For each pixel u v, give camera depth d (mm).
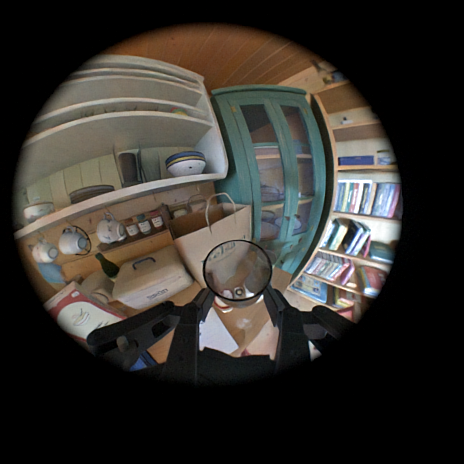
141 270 199
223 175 288
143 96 121
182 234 310
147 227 275
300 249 371
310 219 308
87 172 146
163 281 181
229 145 314
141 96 118
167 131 217
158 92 129
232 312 128
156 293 166
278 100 155
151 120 143
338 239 163
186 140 311
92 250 172
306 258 358
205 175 246
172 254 291
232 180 380
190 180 222
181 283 222
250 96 186
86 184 151
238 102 216
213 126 237
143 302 135
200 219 345
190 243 167
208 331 79
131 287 132
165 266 225
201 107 229
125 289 120
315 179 244
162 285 181
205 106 212
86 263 139
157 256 276
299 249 378
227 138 305
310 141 192
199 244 178
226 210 390
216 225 199
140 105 156
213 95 215
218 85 259
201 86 160
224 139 320
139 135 183
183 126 213
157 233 278
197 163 246
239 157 318
